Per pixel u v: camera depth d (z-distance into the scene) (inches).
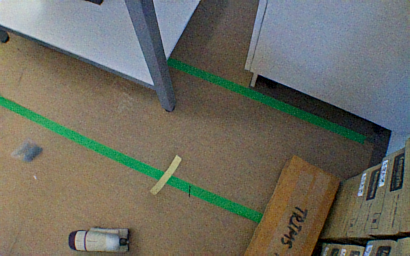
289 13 32.21
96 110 50.32
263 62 43.05
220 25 54.46
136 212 45.54
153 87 42.56
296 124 48.97
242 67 51.97
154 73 37.92
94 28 44.22
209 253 43.67
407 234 23.49
